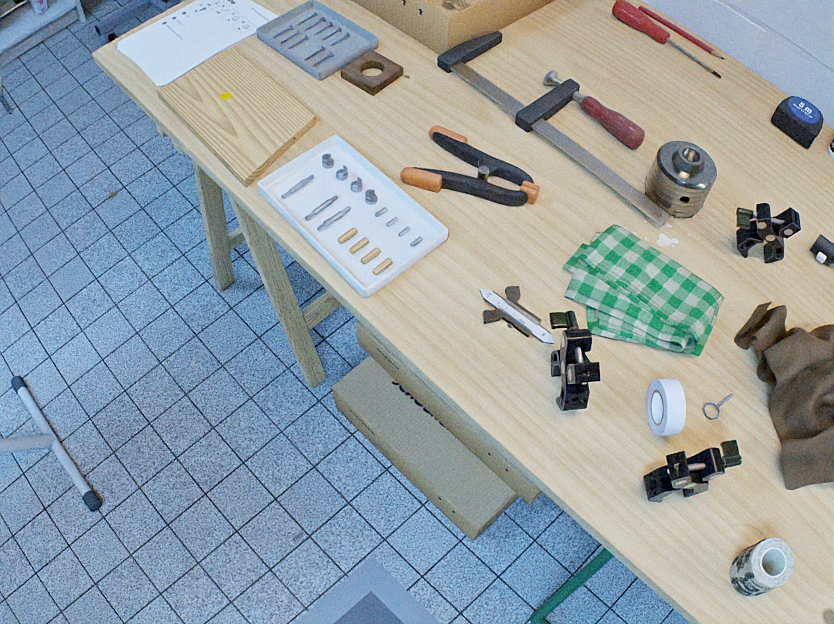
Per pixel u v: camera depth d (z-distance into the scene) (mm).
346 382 1405
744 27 967
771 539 581
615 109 926
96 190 1780
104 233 1707
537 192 823
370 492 1401
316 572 1311
